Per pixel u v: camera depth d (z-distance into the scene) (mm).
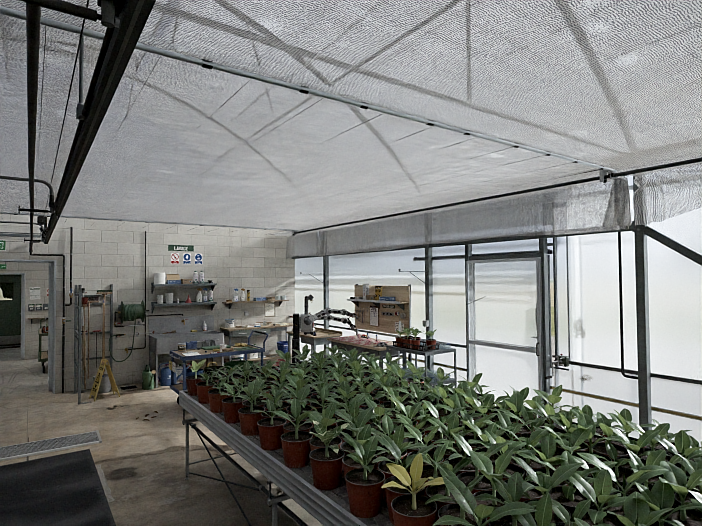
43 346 10997
